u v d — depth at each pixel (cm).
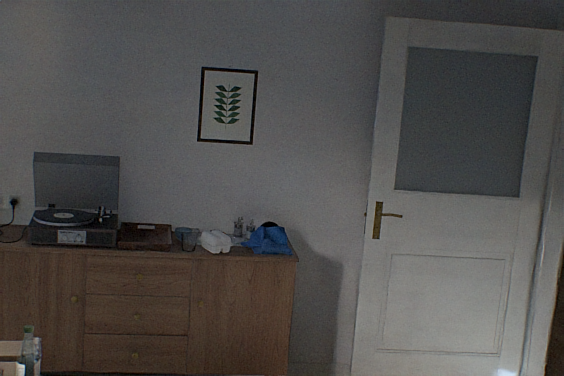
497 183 534.6
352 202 545.2
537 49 518.7
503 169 533.2
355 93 531.6
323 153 536.6
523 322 552.7
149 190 527.4
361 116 535.0
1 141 510.4
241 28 515.1
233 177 532.4
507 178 534.6
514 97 525.0
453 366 554.0
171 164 525.9
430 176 529.6
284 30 518.6
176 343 502.7
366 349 545.9
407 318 545.2
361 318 541.5
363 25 524.0
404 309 543.8
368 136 538.1
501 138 529.2
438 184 531.1
